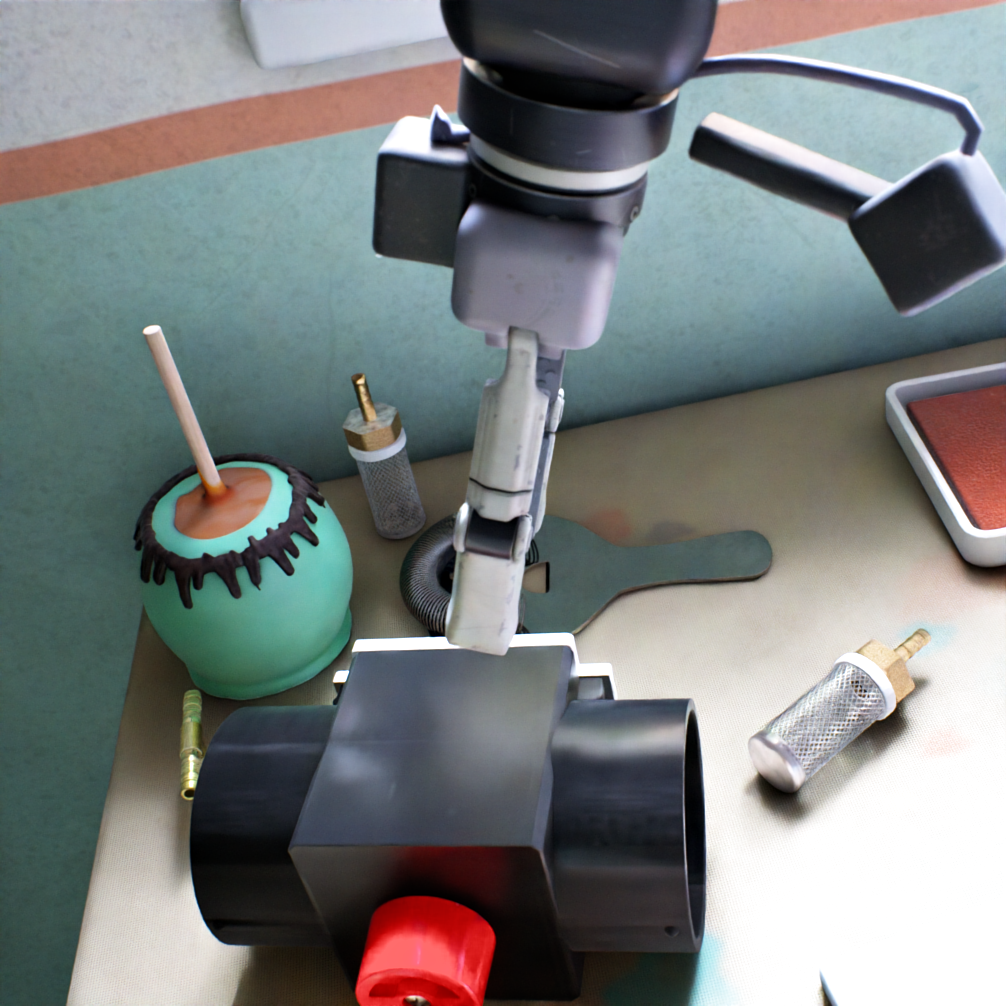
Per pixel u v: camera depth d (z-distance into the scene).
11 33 0.509
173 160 0.548
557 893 0.361
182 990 0.416
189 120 0.539
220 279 0.583
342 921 0.378
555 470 0.619
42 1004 0.864
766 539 0.554
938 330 0.660
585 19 0.230
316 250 0.582
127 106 0.532
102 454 0.626
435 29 0.504
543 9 0.229
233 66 0.529
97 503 0.642
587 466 0.618
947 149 0.601
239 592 0.483
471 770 0.370
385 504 0.605
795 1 0.550
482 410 0.286
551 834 0.359
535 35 0.233
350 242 0.582
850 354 0.660
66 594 0.671
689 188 0.592
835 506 0.565
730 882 0.417
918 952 0.377
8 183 0.543
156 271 0.576
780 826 0.432
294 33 0.497
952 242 0.237
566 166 0.255
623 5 0.228
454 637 0.317
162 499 0.509
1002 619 0.494
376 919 0.364
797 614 0.514
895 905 0.402
